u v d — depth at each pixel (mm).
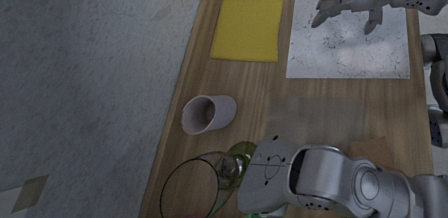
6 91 263
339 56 557
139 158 414
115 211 374
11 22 267
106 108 362
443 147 620
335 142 489
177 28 499
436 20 1455
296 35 581
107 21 365
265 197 265
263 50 568
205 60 561
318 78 541
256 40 579
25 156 277
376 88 527
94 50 347
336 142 489
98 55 352
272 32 585
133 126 404
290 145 301
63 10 312
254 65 558
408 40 566
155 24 448
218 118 450
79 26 330
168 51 476
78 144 327
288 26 592
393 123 499
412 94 520
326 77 540
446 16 1462
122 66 387
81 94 331
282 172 273
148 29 433
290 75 545
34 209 283
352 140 490
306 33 582
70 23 320
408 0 412
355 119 505
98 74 352
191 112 460
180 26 507
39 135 288
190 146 498
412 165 469
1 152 258
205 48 562
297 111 516
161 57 460
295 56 561
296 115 513
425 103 512
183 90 494
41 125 290
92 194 343
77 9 328
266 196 265
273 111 518
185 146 498
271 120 511
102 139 357
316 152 259
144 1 426
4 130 261
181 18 510
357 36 574
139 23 416
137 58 412
